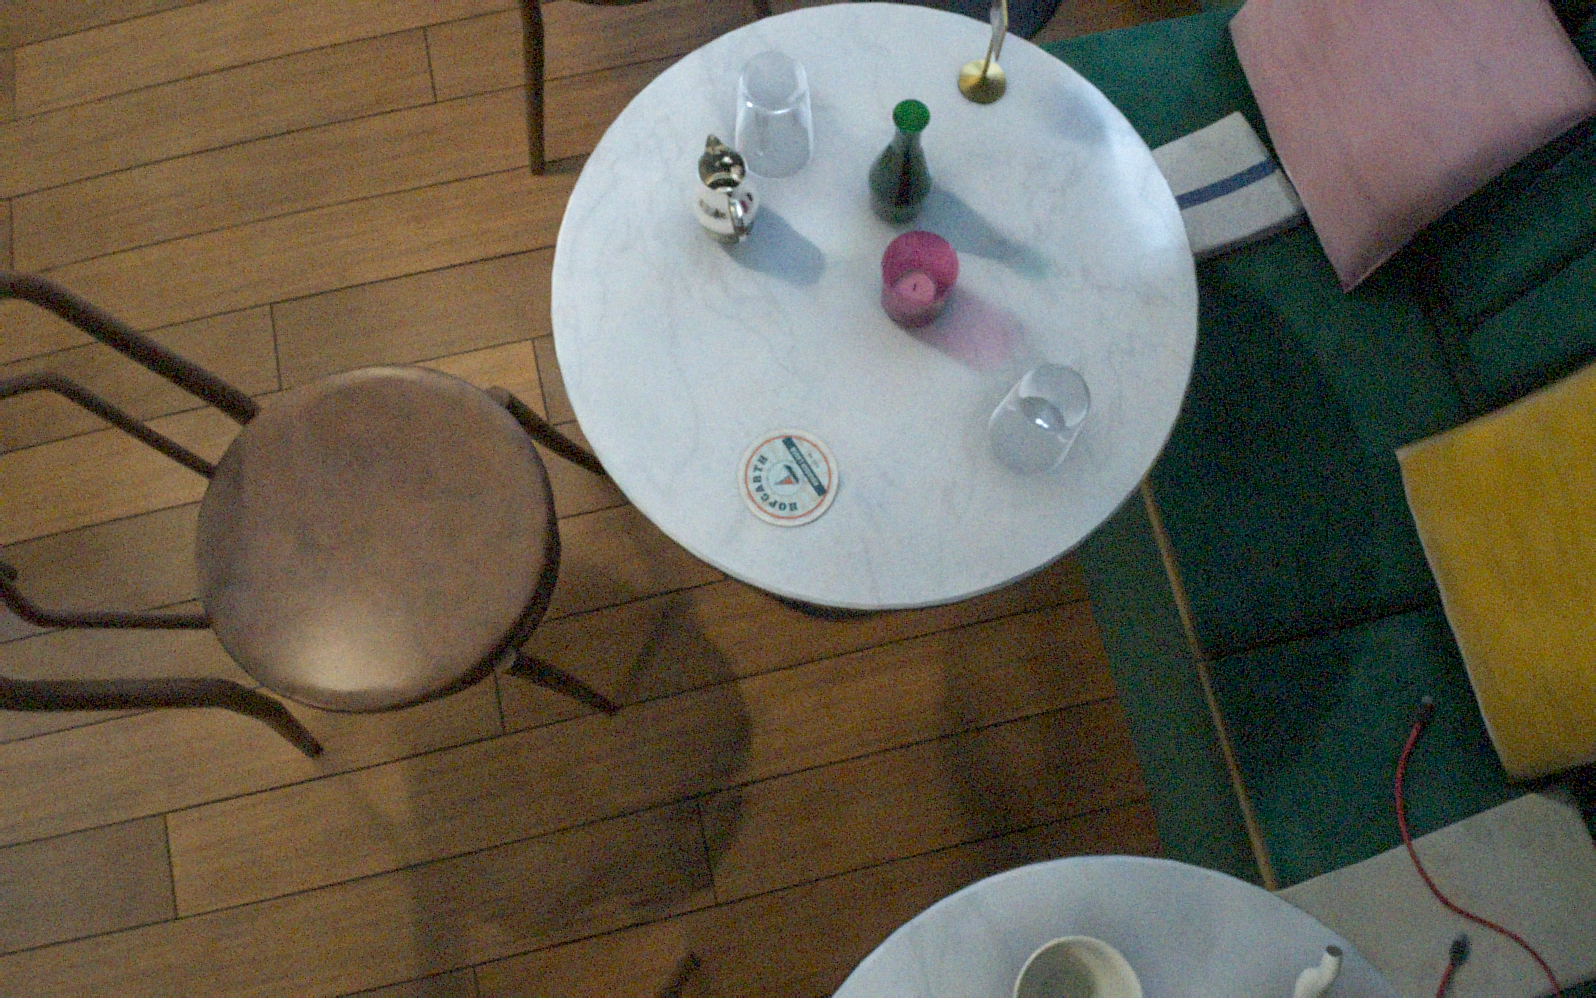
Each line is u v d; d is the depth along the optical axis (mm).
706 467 1012
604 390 1028
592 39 1964
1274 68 1316
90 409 1128
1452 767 1229
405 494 1300
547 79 1944
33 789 1647
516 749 1671
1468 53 1087
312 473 1304
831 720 1687
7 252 1855
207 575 1270
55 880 1615
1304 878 1199
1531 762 1164
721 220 1015
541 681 1373
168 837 1637
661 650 1709
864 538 998
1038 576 1744
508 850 1637
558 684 1426
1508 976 1173
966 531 1001
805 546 995
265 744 1669
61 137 1908
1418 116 1149
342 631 1260
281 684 1242
